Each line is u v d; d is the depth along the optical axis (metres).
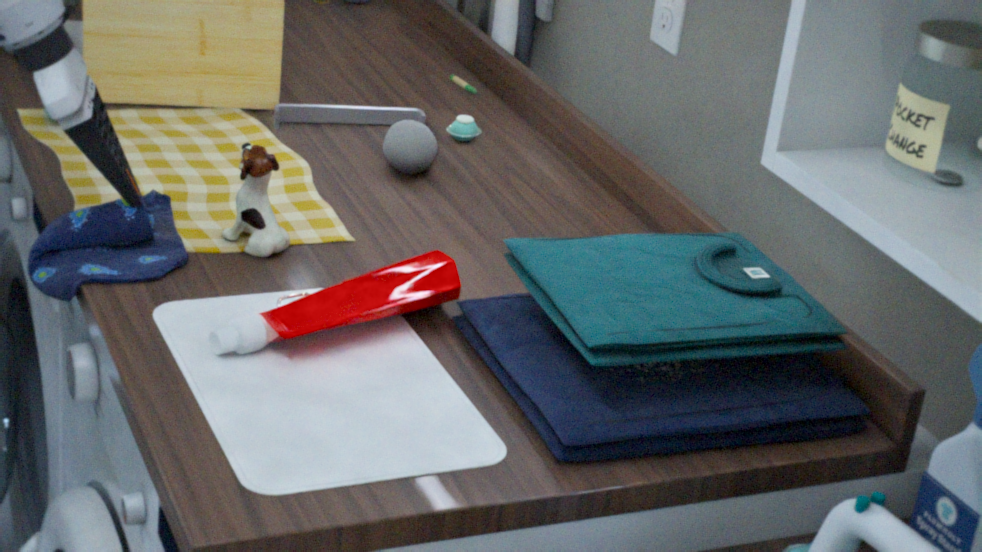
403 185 2.012
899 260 1.188
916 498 1.524
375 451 1.446
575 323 1.481
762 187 1.908
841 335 1.629
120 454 1.655
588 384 1.531
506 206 1.987
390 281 1.643
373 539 1.361
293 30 2.527
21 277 2.343
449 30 2.498
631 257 1.619
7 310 2.540
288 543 1.329
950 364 1.623
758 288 1.560
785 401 1.541
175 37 2.131
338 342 1.622
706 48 1.998
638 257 1.621
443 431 1.490
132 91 2.152
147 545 1.561
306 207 1.915
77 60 1.672
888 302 1.707
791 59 1.294
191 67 2.152
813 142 1.335
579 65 2.313
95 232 1.724
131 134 2.062
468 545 1.407
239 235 1.826
